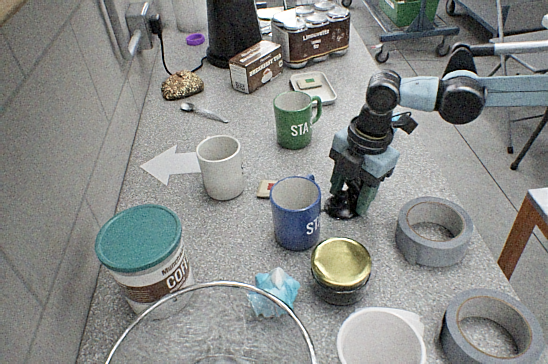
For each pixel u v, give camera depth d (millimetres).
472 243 683
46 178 566
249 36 1169
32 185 530
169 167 884
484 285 624
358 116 635
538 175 2106
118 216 601
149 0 1311
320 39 1140
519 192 2028
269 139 935
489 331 571
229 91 1106
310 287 643
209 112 1011
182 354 578
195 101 1081
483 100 546
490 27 2961
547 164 2161
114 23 870
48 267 544
